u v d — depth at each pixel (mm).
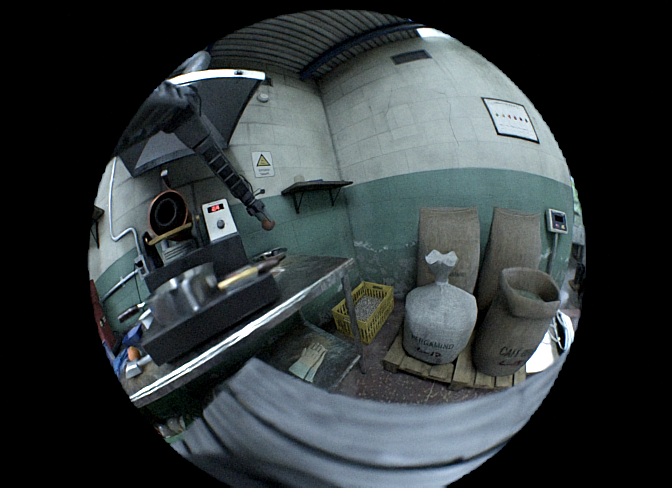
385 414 86
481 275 693
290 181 967
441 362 555
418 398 534
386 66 486
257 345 847
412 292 741
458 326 456
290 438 86
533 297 273
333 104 998
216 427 54
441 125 607
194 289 206
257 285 310
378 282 1583
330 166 1247
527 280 324
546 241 300
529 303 203
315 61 561
